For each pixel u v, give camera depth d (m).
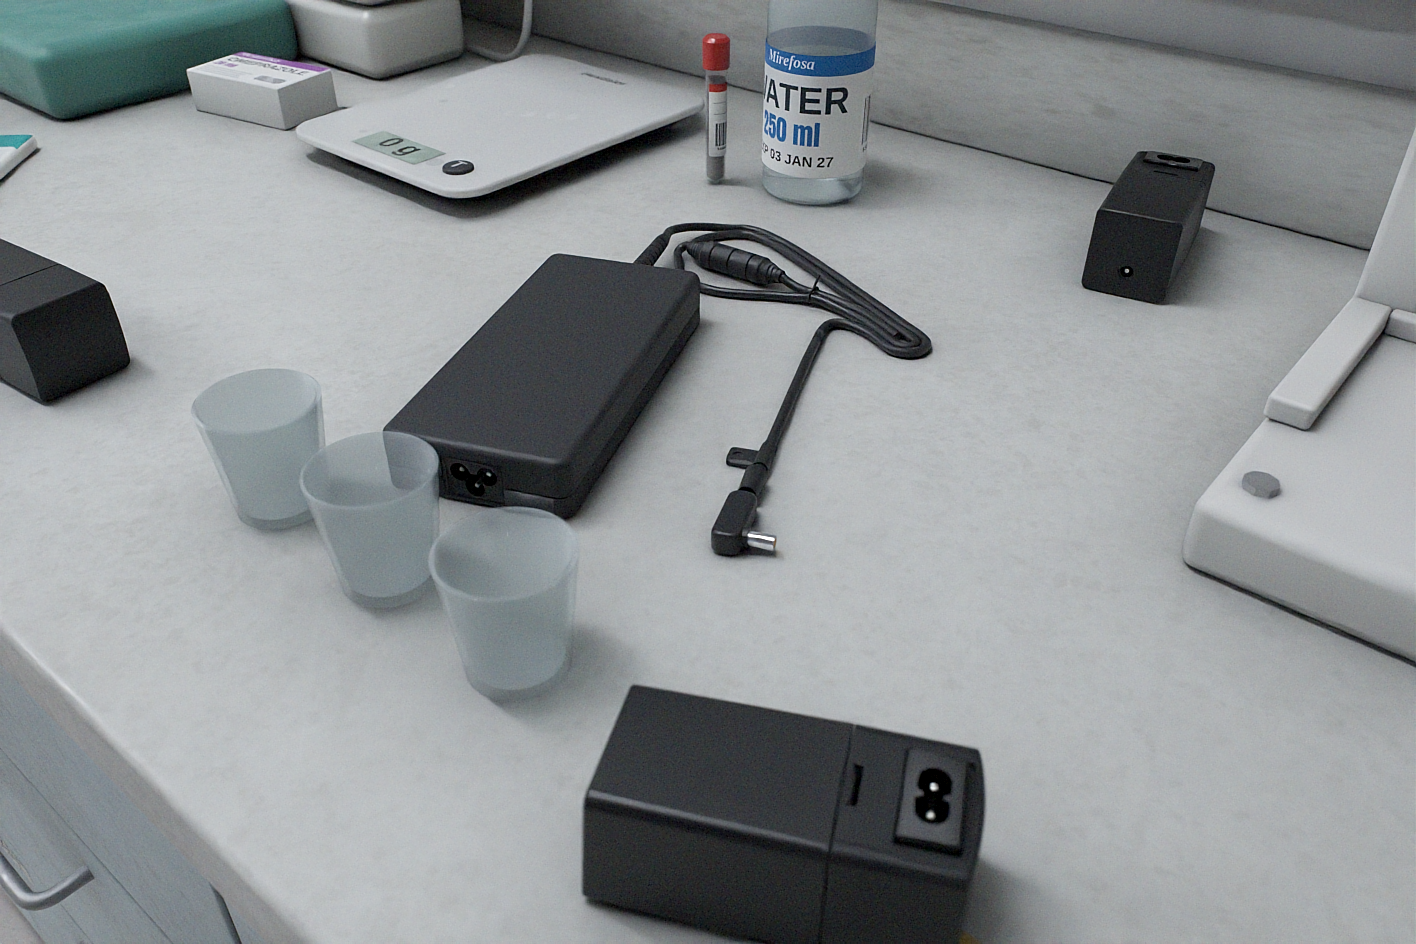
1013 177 0.701
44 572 0.400
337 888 0.299
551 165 0.674
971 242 0.624
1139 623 0.381
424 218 0.649
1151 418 0.482
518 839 0.311
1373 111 0.584
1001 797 0.323
